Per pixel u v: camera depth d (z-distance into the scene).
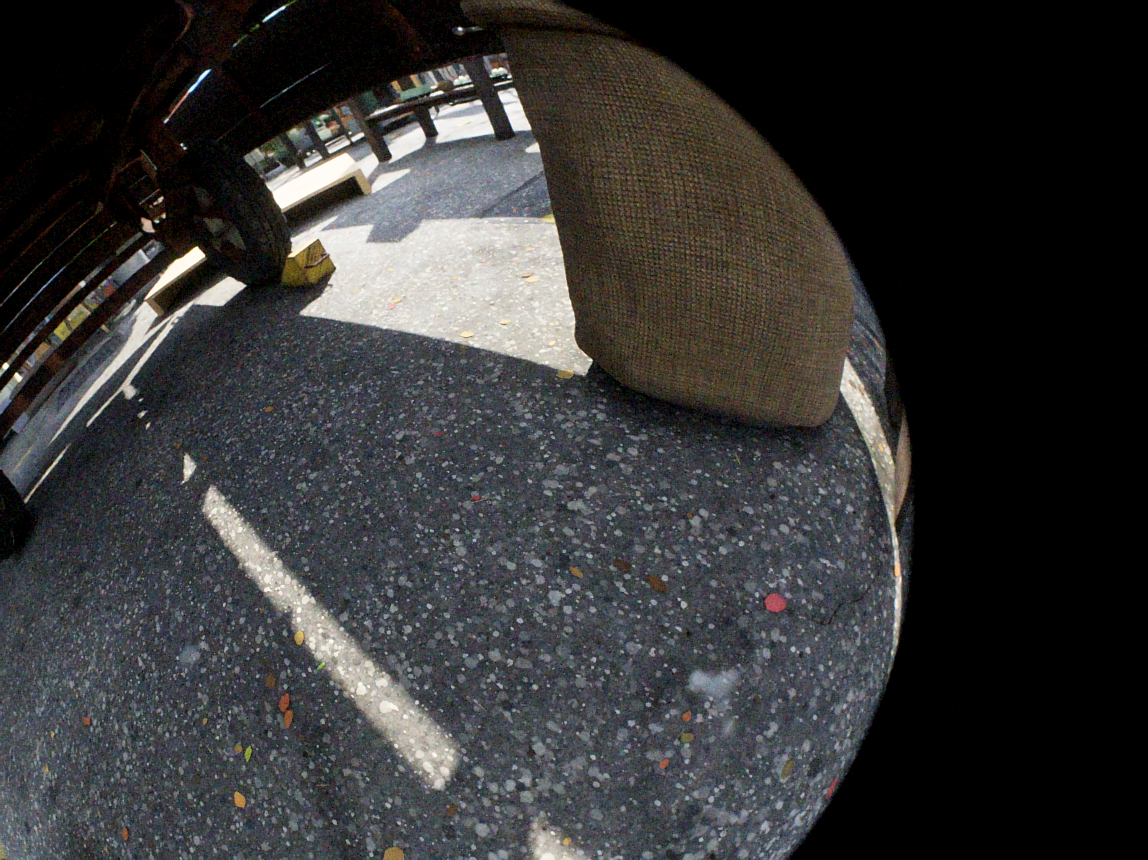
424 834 0.293
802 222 0.118
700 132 0.133
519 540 0.409
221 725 0.440
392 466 0.544
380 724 0.368
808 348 0.206
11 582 1.000
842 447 0.259
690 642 0.281
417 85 3.432
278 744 0.399
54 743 0.549
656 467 0.377
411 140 2.164
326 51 0.574
